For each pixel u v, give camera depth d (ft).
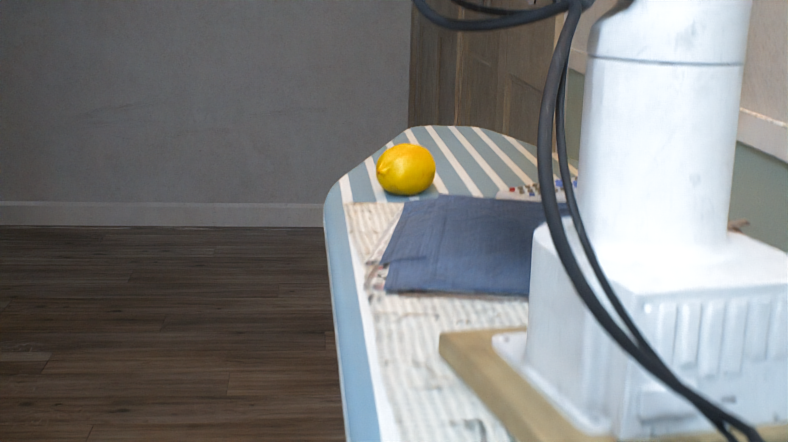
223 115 14.047
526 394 1.820
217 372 9.394
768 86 3.377
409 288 2.477
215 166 14.201
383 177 3.474
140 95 13.869
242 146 14.174
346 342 2.209
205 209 14.278
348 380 2.019
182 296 11.410
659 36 1.668
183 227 14.233
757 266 1.744
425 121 13.114
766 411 1.724
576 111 5.723
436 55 11.804
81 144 13.942
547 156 1.433
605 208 1.770
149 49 13.739
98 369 9.368
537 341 1.852
